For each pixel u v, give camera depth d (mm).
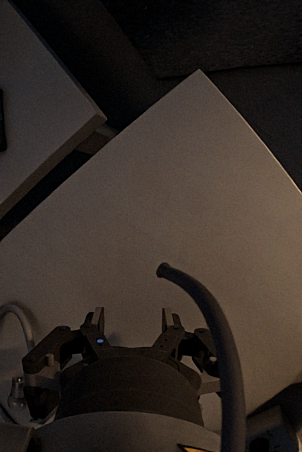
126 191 318
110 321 327
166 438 93
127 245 320
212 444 98
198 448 92
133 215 318
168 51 867
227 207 296
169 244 310
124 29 724
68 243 335
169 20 698
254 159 288
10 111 349
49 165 355
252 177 289
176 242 308
